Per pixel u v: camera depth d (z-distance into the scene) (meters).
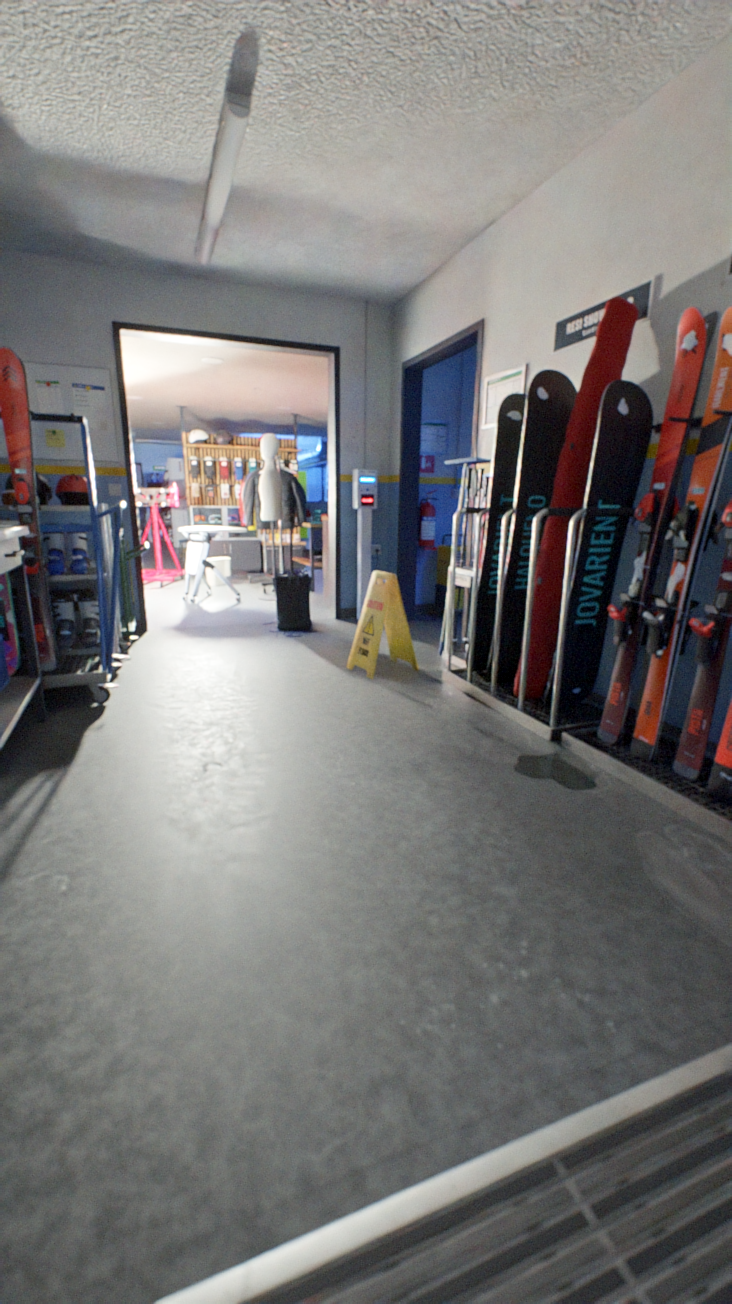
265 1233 0.791
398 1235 0.781
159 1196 0.832
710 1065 1.028
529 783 2.093
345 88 2.226
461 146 2.577
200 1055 1.046
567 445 2.476
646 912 1.428
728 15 1.882
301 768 2.196
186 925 1.370
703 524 1.989
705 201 2.082
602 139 2.495
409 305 4.325
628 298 2.424
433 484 5.131
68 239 3.515
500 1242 0.778
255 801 1.948
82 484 3.238
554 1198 0.825
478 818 1.854
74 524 3.057
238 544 8.208
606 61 2.080
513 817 1.862
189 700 2.951
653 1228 0.793
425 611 5.423
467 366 4.973
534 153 2.622
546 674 2.805
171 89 2.240
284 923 1.379
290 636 4.399
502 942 1.325
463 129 2.461
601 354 2.358
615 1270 0.747
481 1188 0.837
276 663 3.661
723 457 1.921
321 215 3.198
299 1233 0.791
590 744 2.333
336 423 4.682
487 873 1.575
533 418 2.565
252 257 3.746
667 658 2.090
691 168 2.121
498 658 3.005
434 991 1.189
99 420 4.073
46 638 2.892
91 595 3.423
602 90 2.224
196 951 1.290
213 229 3.200
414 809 1.905
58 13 1.898
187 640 4.264
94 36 1.990
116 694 3.034
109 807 1.900
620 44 2.003
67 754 2.301
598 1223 0.798
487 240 3.338
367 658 3.395
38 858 1.623
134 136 2.527
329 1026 1.107
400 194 2.976
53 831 1.758
